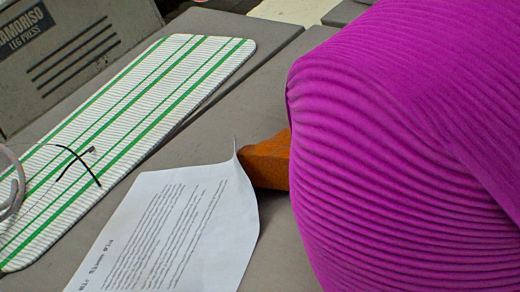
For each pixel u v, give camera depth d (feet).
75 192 1.919
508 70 1.074
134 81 2.284
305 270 1.431
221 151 1.843
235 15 2.410
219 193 1.705
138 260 1.624
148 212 1.745
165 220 1.700
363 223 1.121
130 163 1.932
